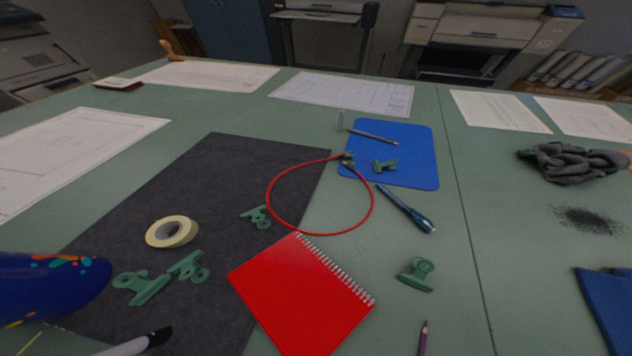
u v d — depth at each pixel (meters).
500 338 0.201
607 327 0.207
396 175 0.356
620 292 0.225
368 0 1.907
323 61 2.557
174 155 0.377
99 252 0.244
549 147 0.390
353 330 0.202
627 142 0.459
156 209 0.289
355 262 0.249
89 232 0.261
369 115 0.507
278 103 0.536
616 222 0.305
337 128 0.445
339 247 0.262
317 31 2.249
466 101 0.582
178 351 0.184
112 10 2.050
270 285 0.220
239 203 0.301
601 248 0.274
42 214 0.281
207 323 0.199
